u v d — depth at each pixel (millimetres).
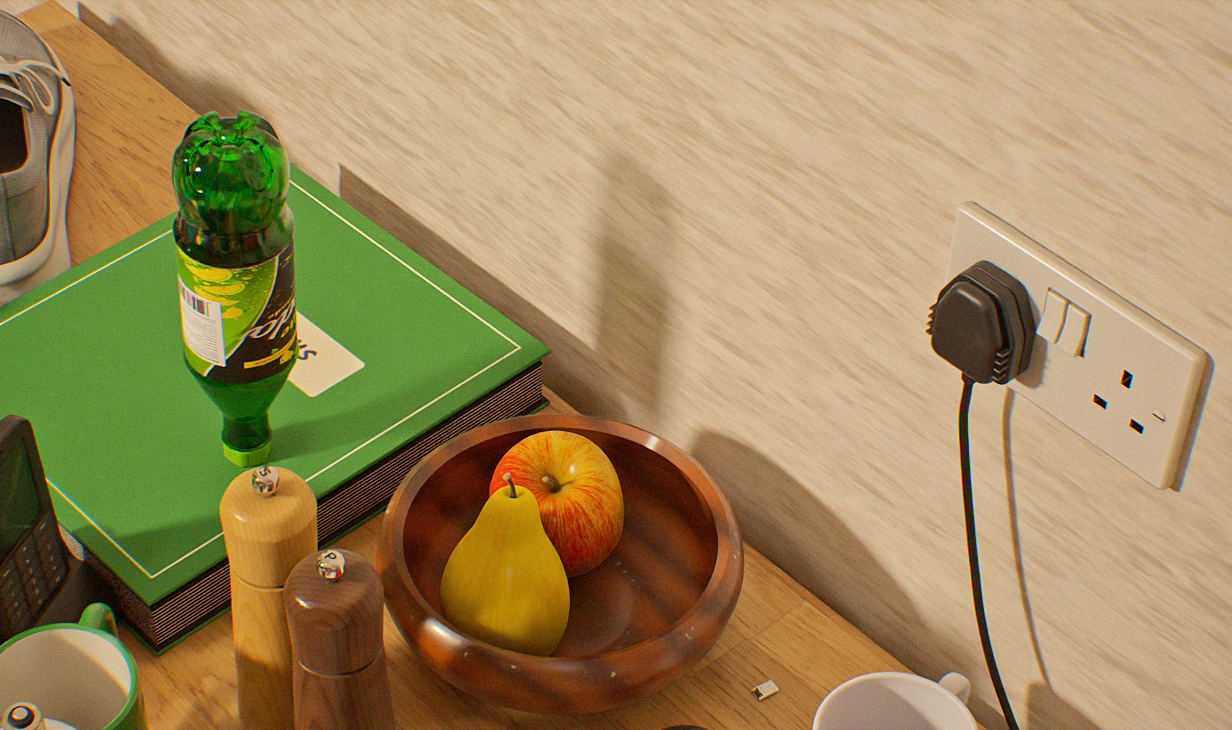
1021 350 1092
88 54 1682
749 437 1333
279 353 1240
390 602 1216
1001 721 1271
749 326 1283
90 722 1189
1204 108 961
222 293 1197
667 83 1239
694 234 1283
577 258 1384
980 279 1085
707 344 1322
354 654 1095
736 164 1226
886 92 1111
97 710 1183
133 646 1265
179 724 1226
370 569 1095
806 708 1252
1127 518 1116
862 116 1132
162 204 1554
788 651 1282
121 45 1732
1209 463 1055
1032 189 1065
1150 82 978
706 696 1256
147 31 1687
